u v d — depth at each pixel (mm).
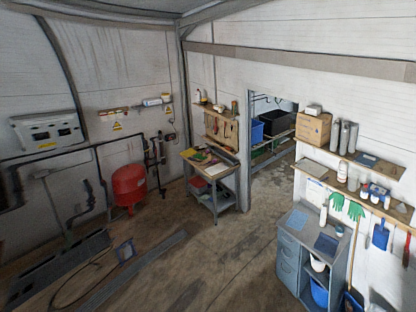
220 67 3231
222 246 2963
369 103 1870
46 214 3130
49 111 2856
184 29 3574
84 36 2890
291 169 4729
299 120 2136
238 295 2460
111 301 2561
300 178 2573
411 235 1836
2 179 2850
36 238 3169
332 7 1929
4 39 2631
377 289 2176
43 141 2772
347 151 1989
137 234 3134
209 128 3728
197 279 2598
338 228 2207
